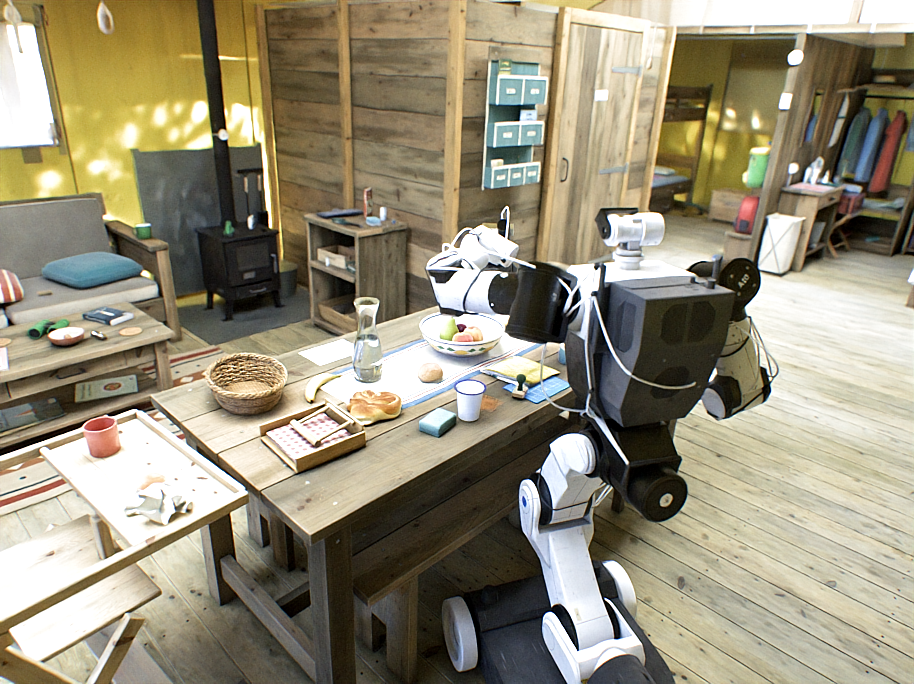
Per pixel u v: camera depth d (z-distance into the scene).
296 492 1.389
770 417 3.337
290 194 4.841
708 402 1.443
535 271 1.203
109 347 2.772
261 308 4.512
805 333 4.494
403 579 1.591
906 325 4.732
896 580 2.262
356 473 1.462
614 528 2.463
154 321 3.068
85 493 1.345
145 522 1.290
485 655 1.754
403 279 4.004
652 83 4.852
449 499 1.878
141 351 2.920
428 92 3.555
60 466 1.429
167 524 1.287
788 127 5.502
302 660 1.696
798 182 6.179
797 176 6.099
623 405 1.211
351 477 1.447
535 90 3.680
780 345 4.272
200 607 2.027
